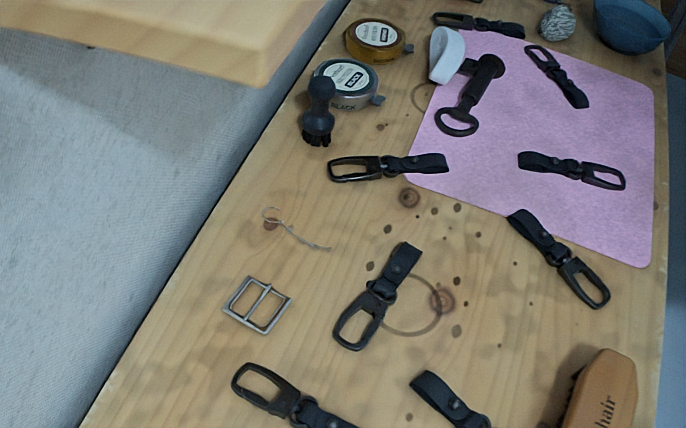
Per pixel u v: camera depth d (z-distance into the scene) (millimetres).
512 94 741
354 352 557
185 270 605
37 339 448
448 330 567
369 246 618
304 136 691
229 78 186
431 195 653
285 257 611
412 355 555
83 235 457
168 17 179
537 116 720
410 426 520
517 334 564
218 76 187
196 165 613
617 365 497
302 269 604
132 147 476
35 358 455
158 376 547
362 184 661
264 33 173
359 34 766
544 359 550
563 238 622
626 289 590
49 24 197
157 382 544
